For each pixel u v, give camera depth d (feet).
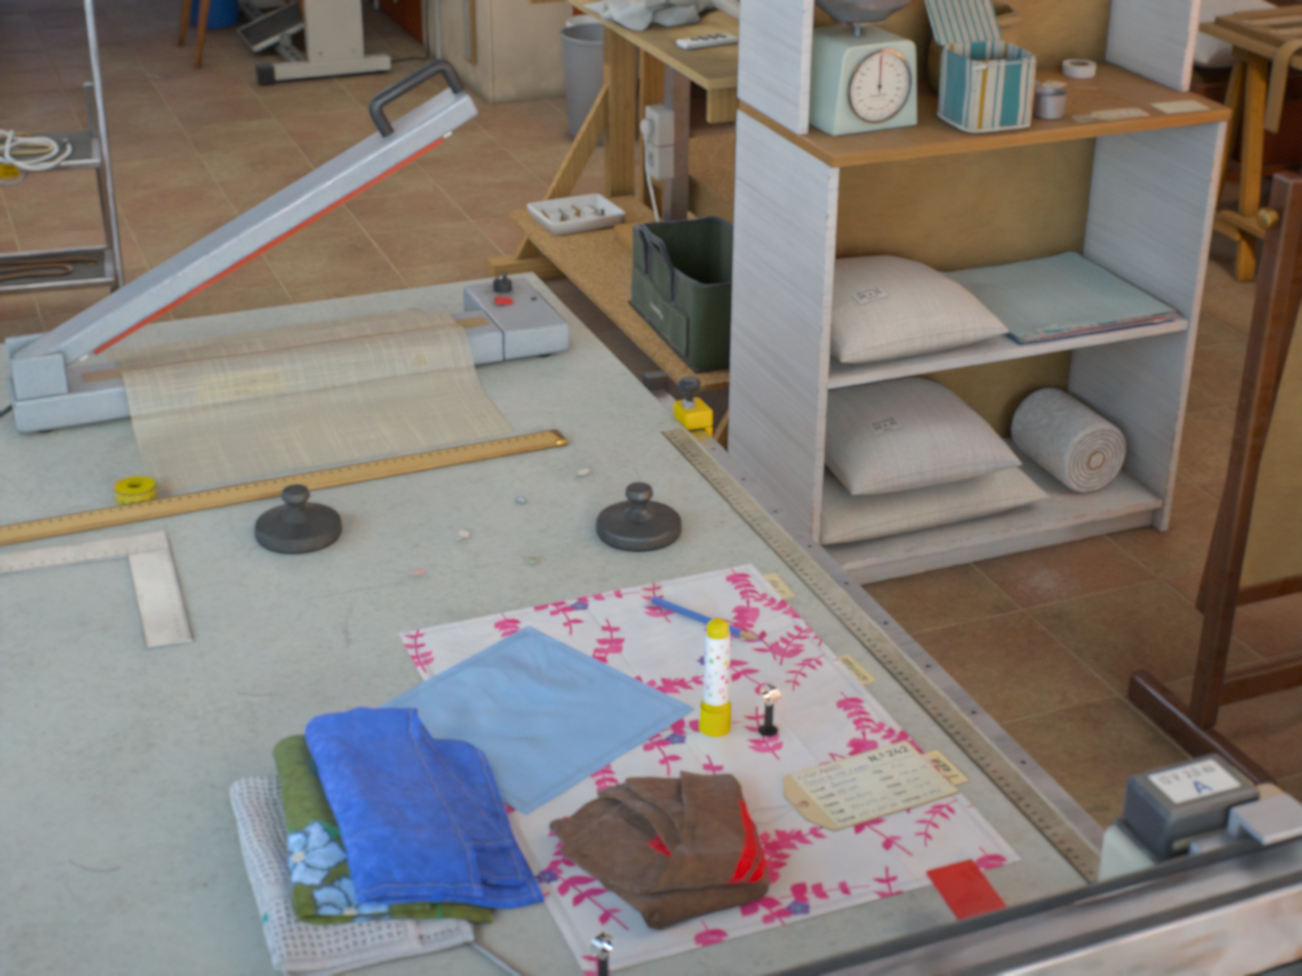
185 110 21.005
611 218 15.598
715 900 4.559
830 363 11.143
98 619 5.797
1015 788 5.060
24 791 5.015
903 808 4.966
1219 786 4.012
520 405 7.211
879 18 10.471
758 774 5.104
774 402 11.524
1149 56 11.713
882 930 4.549
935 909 4.619
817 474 11.172
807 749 5.209
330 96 21.546
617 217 15.619
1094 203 12.517
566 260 14.943
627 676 5.523
